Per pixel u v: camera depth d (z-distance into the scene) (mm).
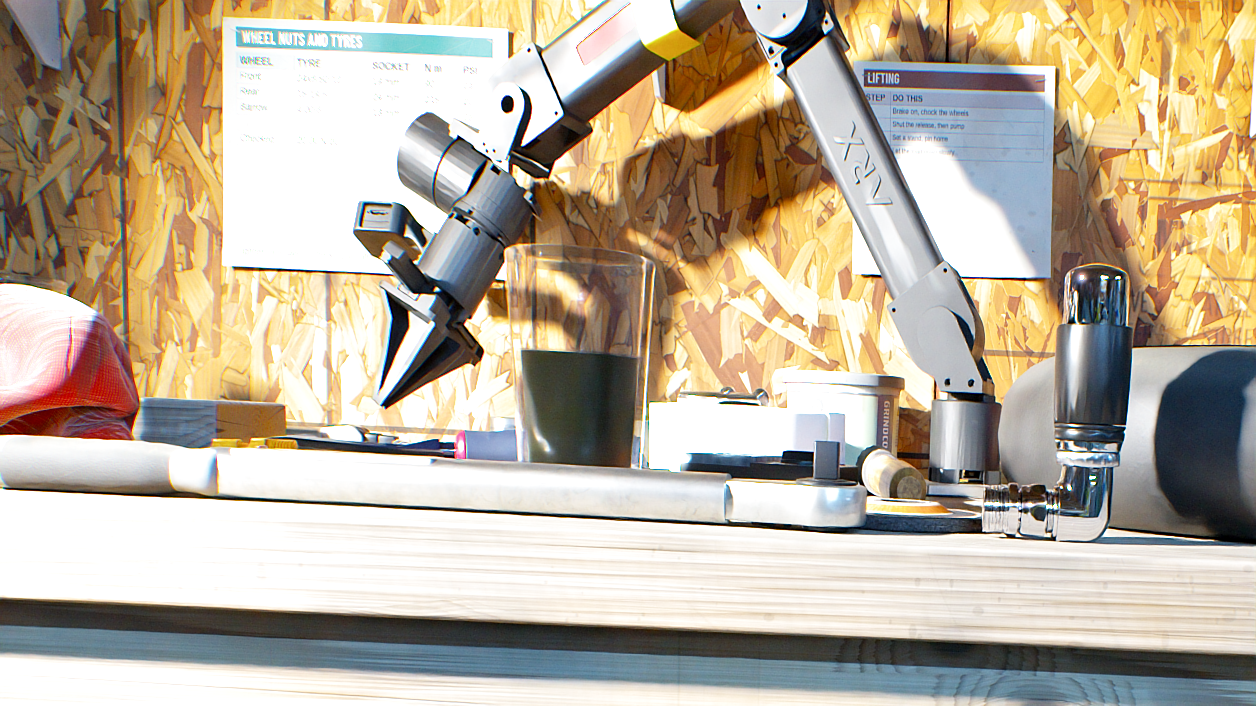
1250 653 576
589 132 1112
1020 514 622
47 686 589
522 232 1119
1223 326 1244
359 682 592
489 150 1067
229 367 1223
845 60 1027
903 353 1239
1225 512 658
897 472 779
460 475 609
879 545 567
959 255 1226
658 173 1215
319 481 610
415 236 1094
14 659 587
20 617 585
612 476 610
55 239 1206
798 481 612
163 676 590
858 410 1094
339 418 1231
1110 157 1224
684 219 1220
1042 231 1226
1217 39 1216
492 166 1087
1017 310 1237
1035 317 1238
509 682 594
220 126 1199
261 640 589
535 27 1198
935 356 1006
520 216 1101
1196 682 603
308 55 1191
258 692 592
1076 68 1215
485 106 1071
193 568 559
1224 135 1225
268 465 610
